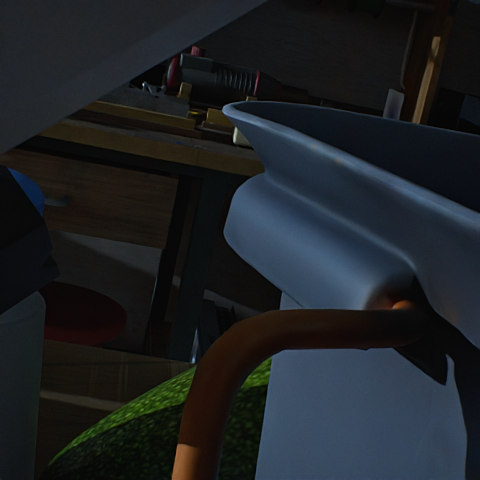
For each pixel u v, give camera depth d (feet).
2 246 0.282
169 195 4.932
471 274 0.323
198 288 5.135
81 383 1.294
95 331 5.297
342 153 0.372
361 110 7.244
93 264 7.416
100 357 1.397
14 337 0.695
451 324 0.354
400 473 0.407
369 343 0.334
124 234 4.957
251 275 7.558
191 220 7.409
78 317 5.426
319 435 0.479
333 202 0.423
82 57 0.164
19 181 0.709
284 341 0.313
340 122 0.590
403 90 7.221
